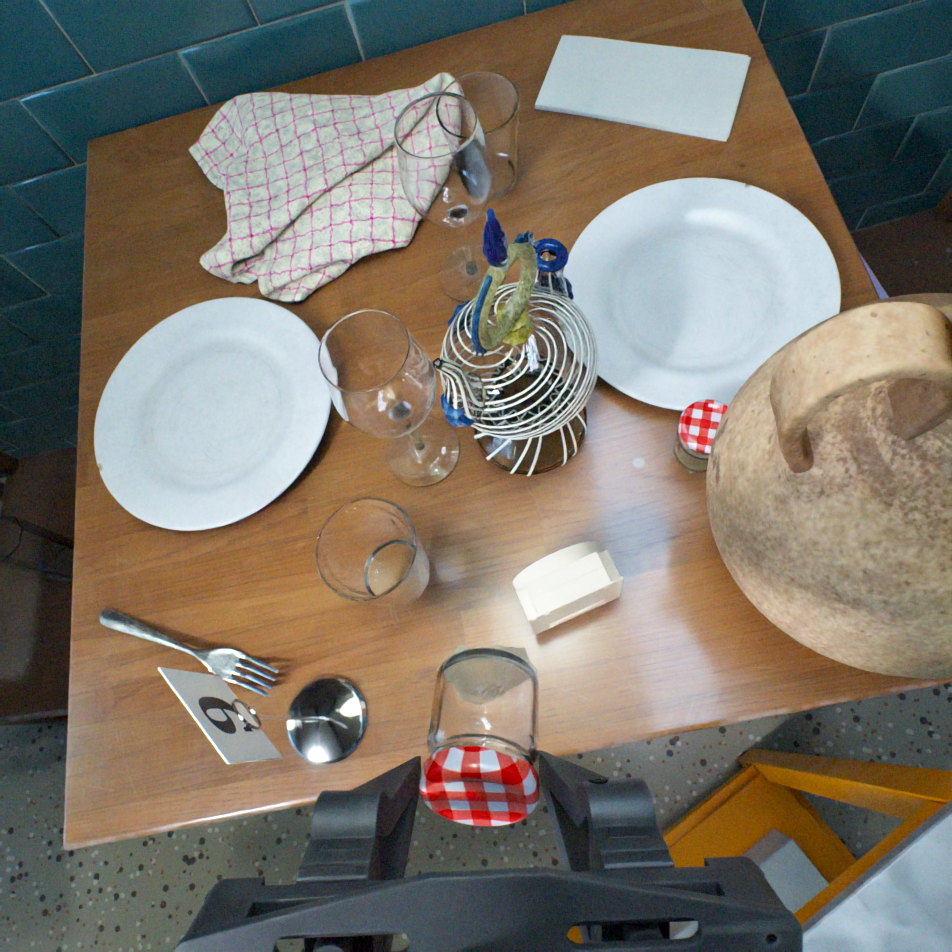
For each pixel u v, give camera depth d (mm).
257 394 677
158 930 1243
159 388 699
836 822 1128
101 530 667
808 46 920
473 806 260
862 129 1079
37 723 1042
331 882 182
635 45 751
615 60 746
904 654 374
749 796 1030
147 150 831
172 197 798
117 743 595
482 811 262
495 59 787
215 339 705
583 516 594
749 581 426
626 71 739
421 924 160
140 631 619
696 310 630
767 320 615
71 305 1128
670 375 606
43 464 1058
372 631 591
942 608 340
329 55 816
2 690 945
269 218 705
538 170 725
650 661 547
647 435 609
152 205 799
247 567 630
